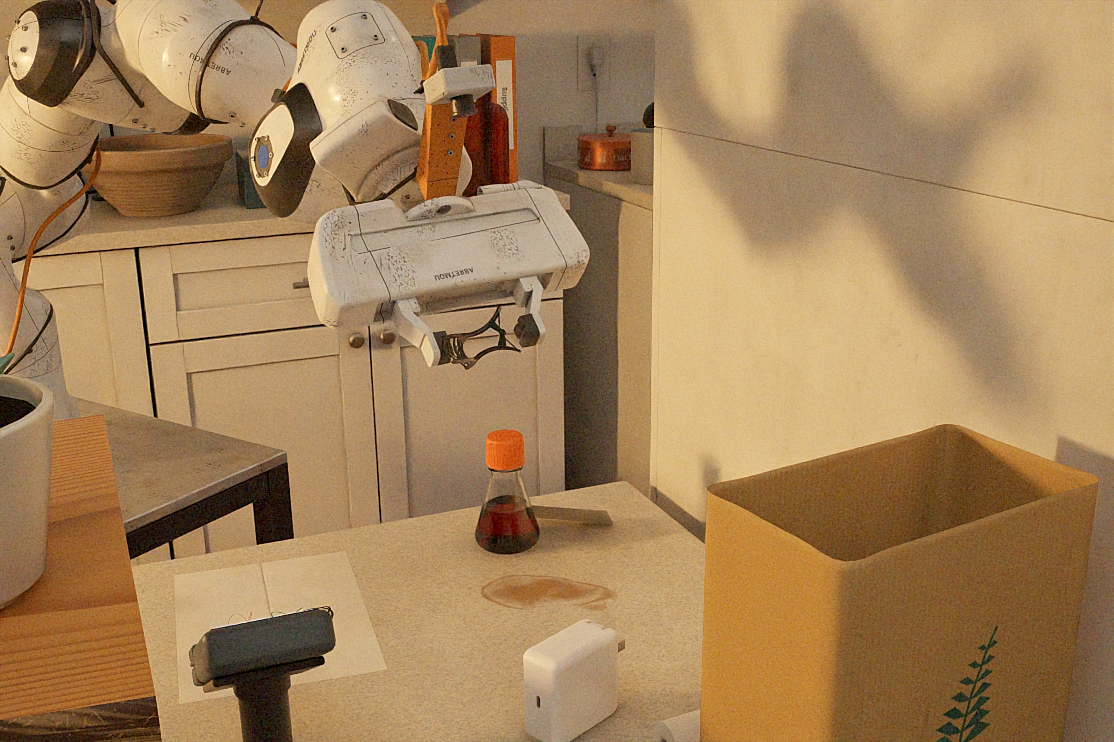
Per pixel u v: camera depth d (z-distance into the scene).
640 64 2.867
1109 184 0.740
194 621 1.090
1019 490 0.766
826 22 0.986
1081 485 0.726
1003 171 0.823
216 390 2.214
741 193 1.143
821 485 0.757
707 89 1.176
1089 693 0.809
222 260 2.148
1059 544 0.706
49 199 1.410
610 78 2.847
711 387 1.246
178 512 1.465
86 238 2.036
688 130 1.221
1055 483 0.741
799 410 1.098
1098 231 0.754
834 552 0.779
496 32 2.710
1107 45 0.728
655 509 1.317
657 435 1.378
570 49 2.789
